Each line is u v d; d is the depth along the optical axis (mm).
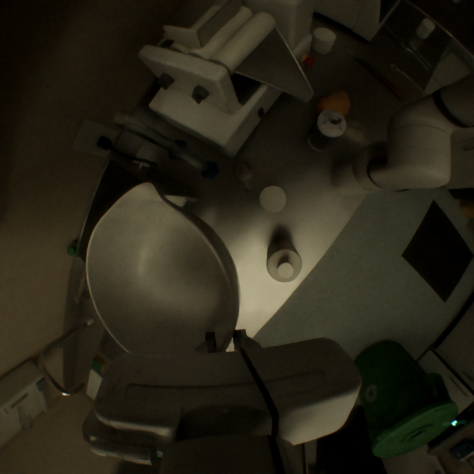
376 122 409
